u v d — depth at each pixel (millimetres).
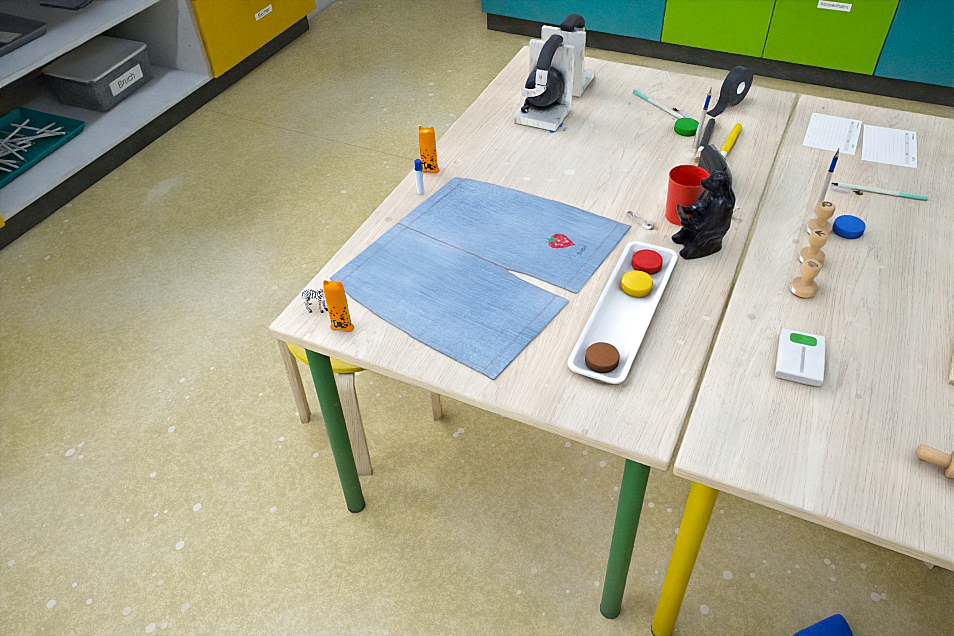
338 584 1629
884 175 1594
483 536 1699
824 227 1448
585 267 1411
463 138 1740
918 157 1636
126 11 2609
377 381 2027
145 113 2811
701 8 3002
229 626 1573
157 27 2950
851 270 1391
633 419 1165
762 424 1152
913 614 1558
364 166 2749
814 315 1312
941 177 1583
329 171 2731
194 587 1634
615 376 1218
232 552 1689
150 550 1698
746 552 1658
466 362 1252
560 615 1570
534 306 1341
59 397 2017
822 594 1590
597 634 1541
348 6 3726
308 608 1594
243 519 1746
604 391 1205
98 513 1768
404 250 1459
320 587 1626
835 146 1674
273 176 2717
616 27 3192
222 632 1564
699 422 1158
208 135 2920
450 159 1681
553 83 1729
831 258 1415
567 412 1177
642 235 1477
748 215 1512
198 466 1851
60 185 2586
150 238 2483
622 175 1621
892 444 1122
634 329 1294
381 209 1558
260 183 2688
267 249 2429
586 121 1778
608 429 1153
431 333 1301
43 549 1708
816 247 1377
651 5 3074
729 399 1188
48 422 1960
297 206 2588
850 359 1240
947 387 1195
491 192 1585
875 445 1121
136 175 2740
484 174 1637
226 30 2998
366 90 3140
